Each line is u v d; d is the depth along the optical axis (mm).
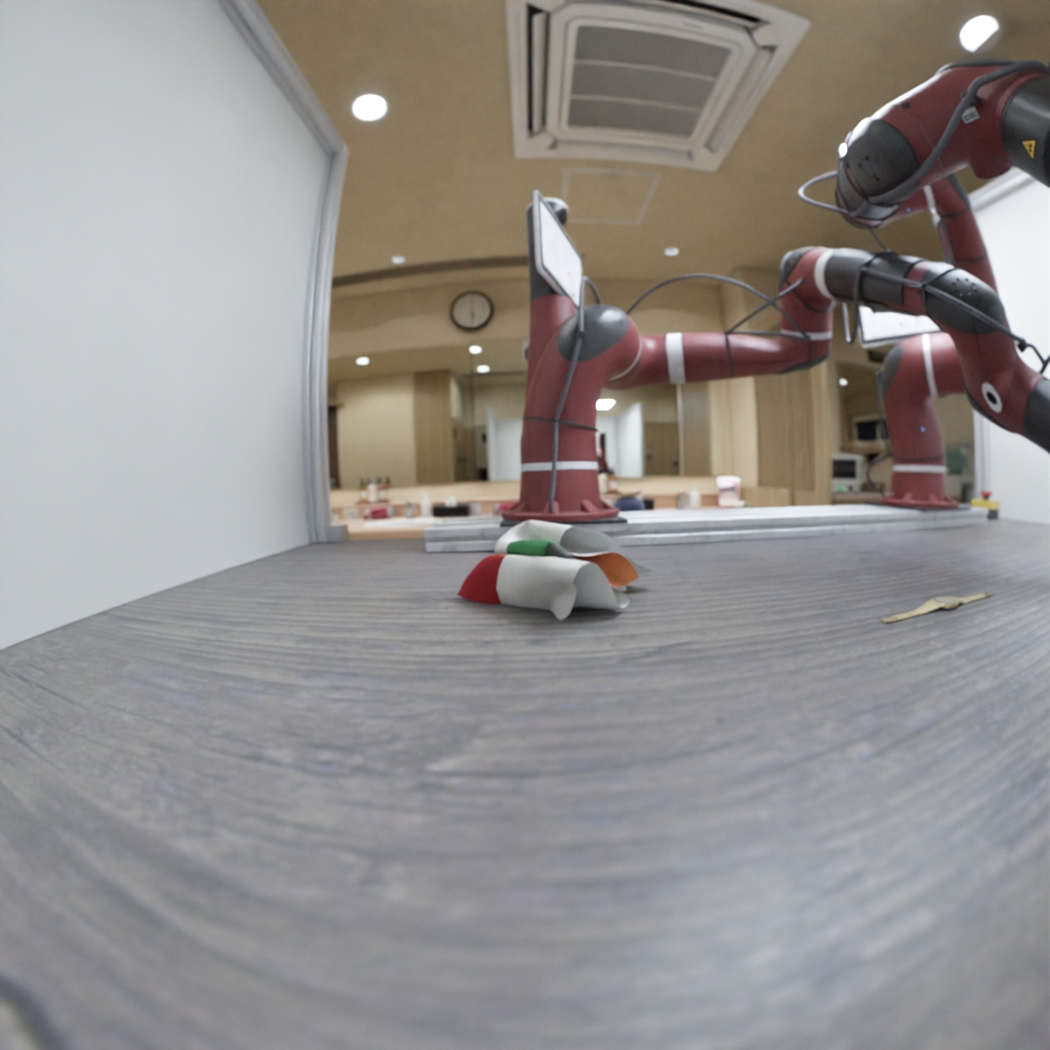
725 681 198
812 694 169
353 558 600
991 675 130
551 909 79
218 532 504
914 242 1418
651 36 653
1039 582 225
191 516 448
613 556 356
